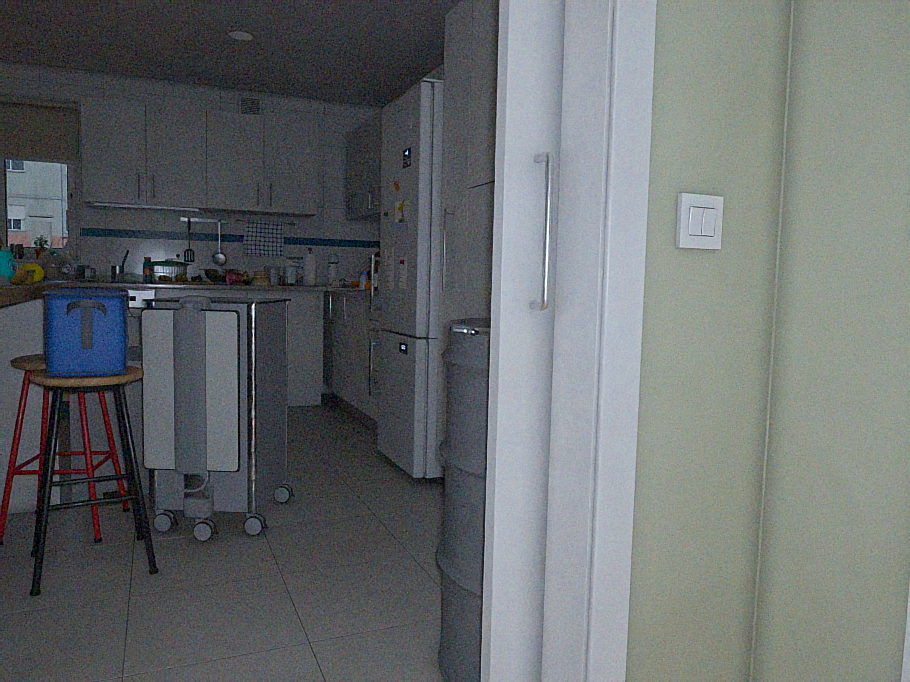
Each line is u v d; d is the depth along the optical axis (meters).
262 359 2.583
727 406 1.143
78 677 1.625
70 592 2.058
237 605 2.006
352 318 4.546
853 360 1.035
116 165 4.671
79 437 2.872
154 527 2.556
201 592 2.083
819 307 1.087
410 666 1.711
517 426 1.146
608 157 1.004
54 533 2.519
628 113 1.001
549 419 1.170
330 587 2.140
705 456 1.133
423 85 3.053
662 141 1.044
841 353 1.053
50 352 2.009
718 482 1.149
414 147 3.137
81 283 4.393
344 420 4.664
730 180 1.104
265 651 1.764
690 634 1.154
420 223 3.103
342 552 2.416
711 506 1.148
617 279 1.018
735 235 1.118
